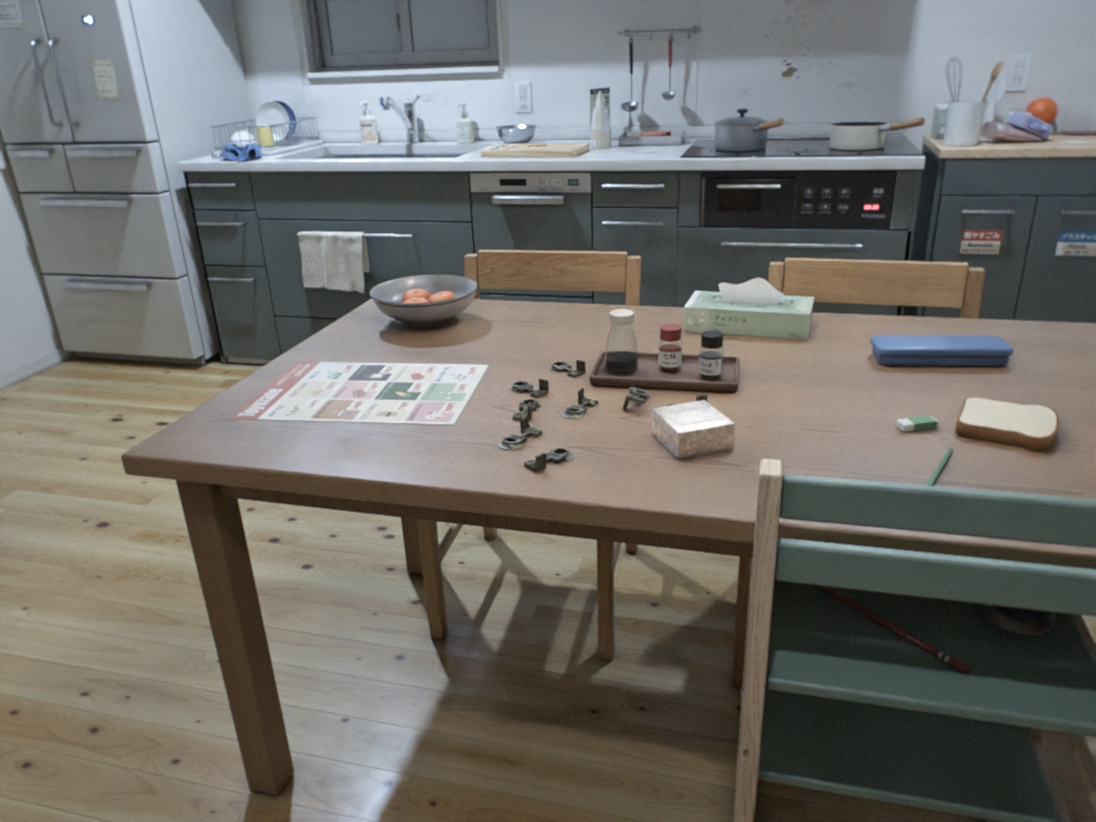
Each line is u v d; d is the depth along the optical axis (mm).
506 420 1285
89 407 3279
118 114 3218
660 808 1468
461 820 1462
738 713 1664
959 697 972
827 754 1209
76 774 1593
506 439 1207
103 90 3194
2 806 1533
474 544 2266
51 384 3530
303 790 1536
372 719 1690
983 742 1219
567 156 2966
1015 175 2729
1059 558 910
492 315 1786
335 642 1915
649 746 1596
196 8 3436
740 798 1070
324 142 3790
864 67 3111
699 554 2179
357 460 1180
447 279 1831
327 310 3421
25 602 2108
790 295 1809
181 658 1886
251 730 1466
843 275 1768
